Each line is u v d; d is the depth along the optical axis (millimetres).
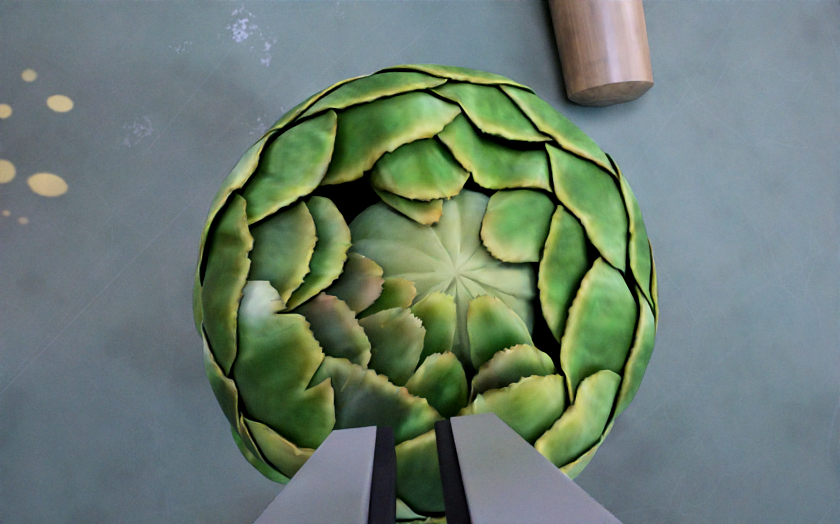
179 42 287
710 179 293
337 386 133
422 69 166
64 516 268
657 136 293
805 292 291
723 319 288
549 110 170
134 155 282
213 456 273
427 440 136
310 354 134
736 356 287
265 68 288
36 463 270
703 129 295
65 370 273
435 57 292
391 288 126
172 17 288
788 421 286
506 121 159
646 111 294
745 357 287
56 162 280
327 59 289
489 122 156
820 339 289
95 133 282
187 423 274
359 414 133
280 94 287
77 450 271
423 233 129
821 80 300
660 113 294
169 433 273
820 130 297
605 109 293
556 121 167
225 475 273
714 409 285
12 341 273
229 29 288
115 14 287
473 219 132
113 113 283
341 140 152
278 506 77
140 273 278
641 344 159
